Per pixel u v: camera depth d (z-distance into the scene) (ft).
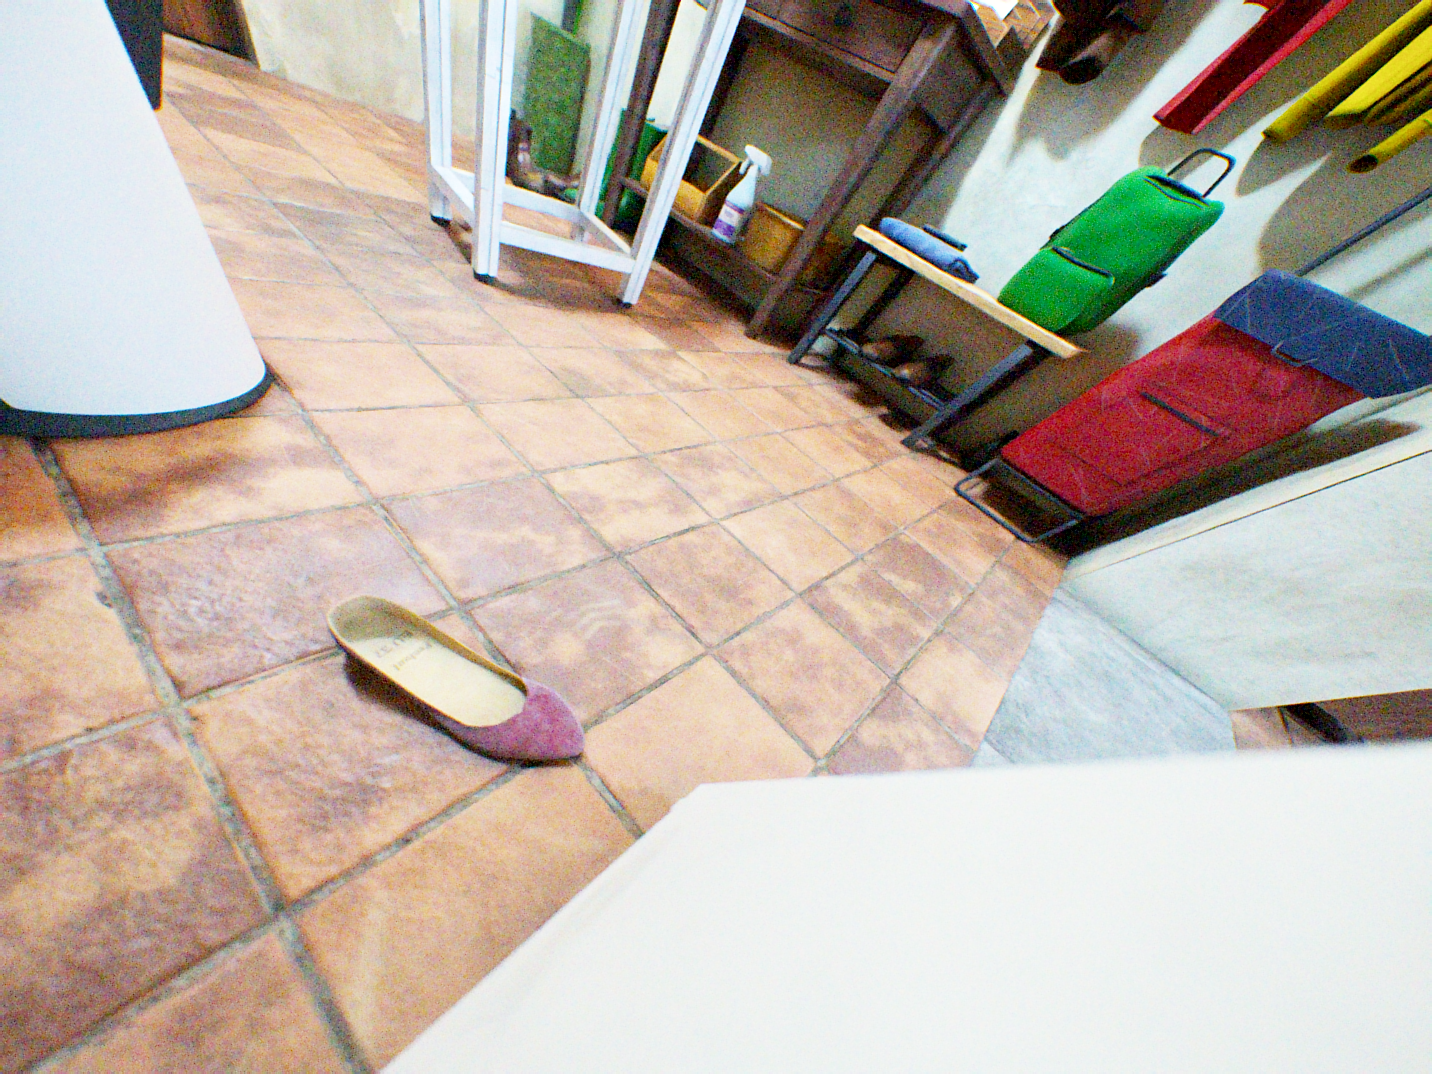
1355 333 2.245
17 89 0.884
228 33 4.338
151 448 1.443
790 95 4.269
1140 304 3.405
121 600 1.154
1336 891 0.250
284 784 1.028
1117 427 3.007
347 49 4.666
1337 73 2.387
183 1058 0.754
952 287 3.351
